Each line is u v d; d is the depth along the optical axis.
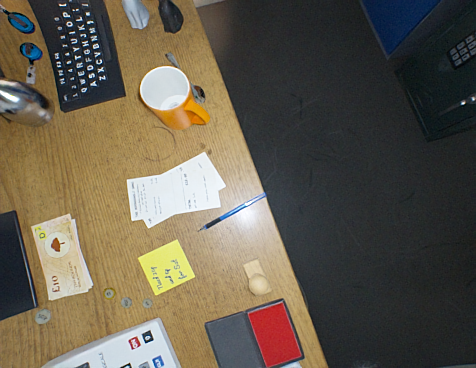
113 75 0.496
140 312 0.454
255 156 1.246
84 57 0.499
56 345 0.447
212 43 1.320
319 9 1.346
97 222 0.473
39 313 0.451
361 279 1.174
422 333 1.144
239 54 1.312
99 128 0.496
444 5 1.022
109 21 0.517
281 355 0.432
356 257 1.187
